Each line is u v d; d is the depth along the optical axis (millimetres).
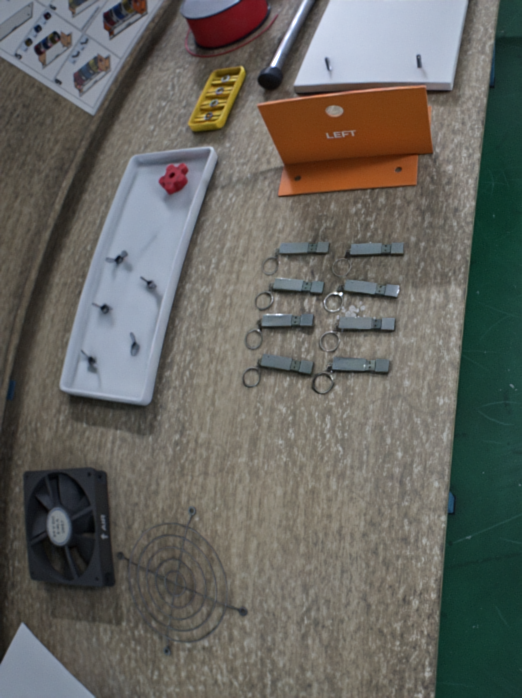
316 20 667
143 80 643
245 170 589
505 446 1310
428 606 465
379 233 565
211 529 476
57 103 533
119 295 539
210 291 545
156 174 586
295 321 534
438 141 600
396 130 552
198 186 560
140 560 457
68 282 547
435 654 453
